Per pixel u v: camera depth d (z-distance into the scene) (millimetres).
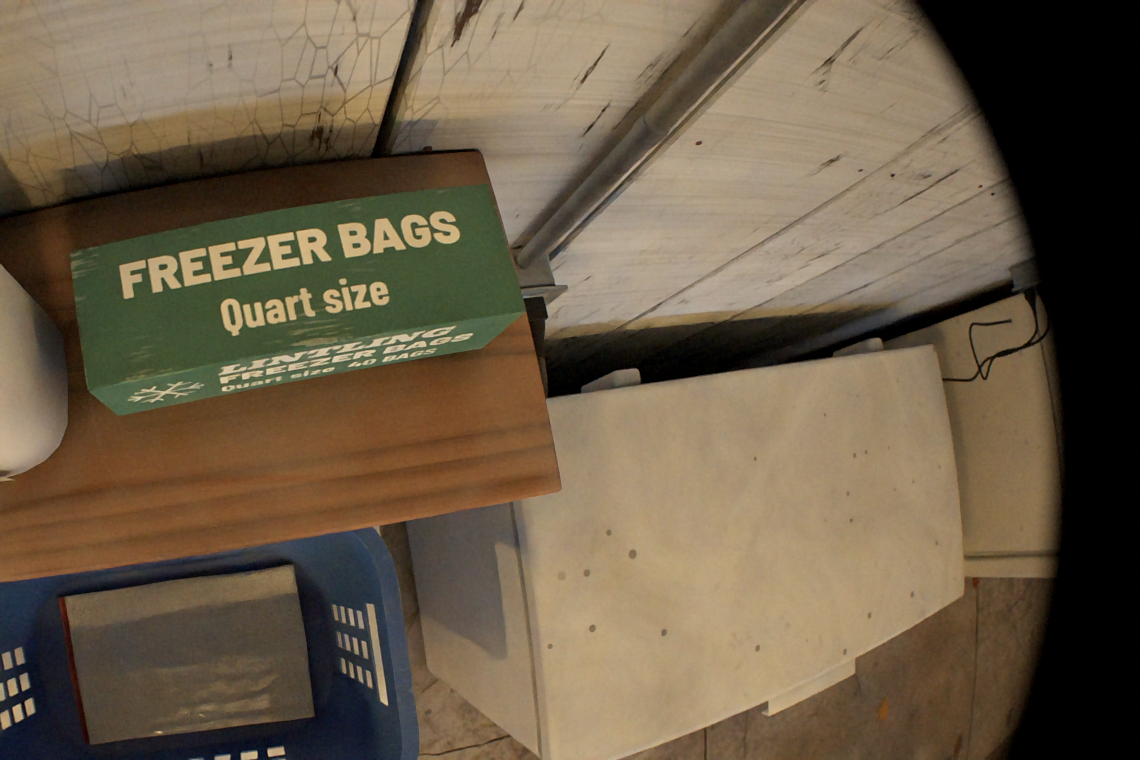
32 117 317
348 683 859
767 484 939
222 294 329
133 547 394
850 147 390
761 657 915
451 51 308
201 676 911
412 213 333
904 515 935
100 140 354
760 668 913
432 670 1658
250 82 323
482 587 1179
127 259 331
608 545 931
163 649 914
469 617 1282
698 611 922
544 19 279
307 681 911
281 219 333
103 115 330
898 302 1017
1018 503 867
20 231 410
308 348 329
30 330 327
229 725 906
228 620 918
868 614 919
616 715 909
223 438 399
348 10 272
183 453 398
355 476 397
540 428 400
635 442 944
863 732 1724
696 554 930
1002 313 855
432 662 1647
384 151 421
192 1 253
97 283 330
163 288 329
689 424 947
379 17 279
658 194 507
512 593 1028
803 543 931
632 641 919
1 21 239
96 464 397
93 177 394
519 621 1009
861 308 1052
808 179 462
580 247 635
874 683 1740
